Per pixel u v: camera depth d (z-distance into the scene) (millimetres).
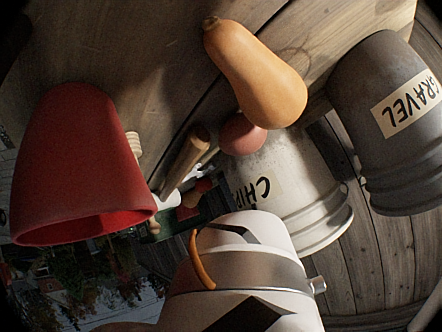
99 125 72
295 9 86
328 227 222
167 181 304
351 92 178
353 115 193
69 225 93
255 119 140
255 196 276
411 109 103
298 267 62
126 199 63
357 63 149
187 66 116
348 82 175
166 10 64
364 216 402
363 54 136
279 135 274
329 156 481
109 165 65
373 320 282
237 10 80
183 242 1375
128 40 71
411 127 108
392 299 259
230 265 57
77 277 4196
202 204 1043
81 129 60
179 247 1425
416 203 109
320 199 234
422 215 239
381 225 354
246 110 138
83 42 54
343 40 130
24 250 1389
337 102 221
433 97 75
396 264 289
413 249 247
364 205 403
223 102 187
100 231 113
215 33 77
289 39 120
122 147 83
